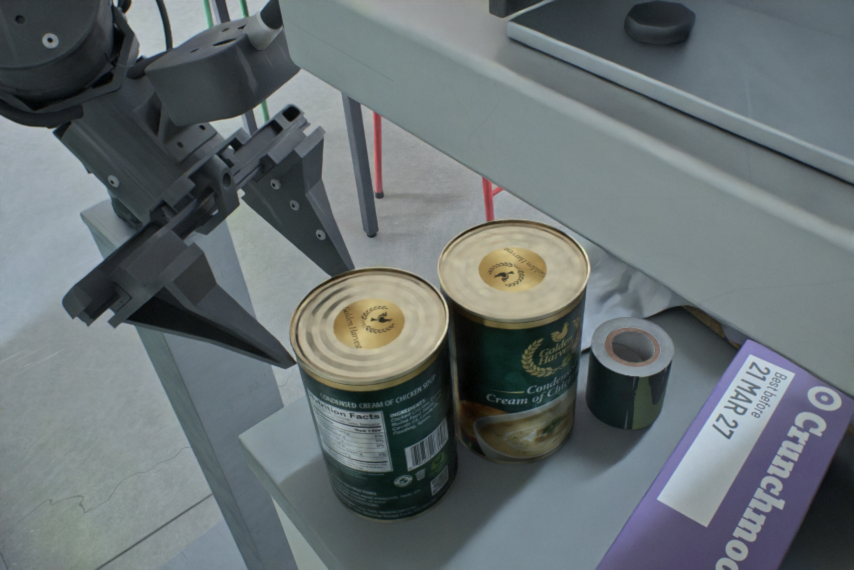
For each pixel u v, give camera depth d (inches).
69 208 89.45
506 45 4.73
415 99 5.33
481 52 4.69
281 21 11.34
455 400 17.81
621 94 4.20
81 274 80.37
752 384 16.44
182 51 12.26
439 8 5.21
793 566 15.87
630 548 13.91
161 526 57.71
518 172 4.80
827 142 3.52
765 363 16.84
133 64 13.74
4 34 10.83
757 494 14.52
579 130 4.18
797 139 3.57
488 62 4.61
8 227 87.50
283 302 75.01
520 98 4.45
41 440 64.53
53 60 11.04
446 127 5.19
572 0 4.87
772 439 15.40
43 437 64.76
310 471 18.40
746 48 4.24
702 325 21.00
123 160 13.62
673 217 3.94
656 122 3.97
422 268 77.29
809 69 4.02
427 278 76.12
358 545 16.89
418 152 93.05
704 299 4.05
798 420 15.69
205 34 12.78
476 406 17.10
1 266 82.31
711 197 3.69
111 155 13.61
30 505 59.89
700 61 4.17
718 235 3.76
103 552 56.45
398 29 5.11
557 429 17.74
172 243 13.20
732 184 3.58
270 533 41.24
